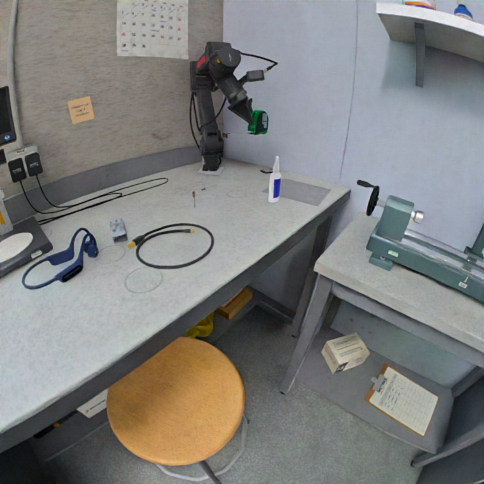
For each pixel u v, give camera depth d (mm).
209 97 768
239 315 1144
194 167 934
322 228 848
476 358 321
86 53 497
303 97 740
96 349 242
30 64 389
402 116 552
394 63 488
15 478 240
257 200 631
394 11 285
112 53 557
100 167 693
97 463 608
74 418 632
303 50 650
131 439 355
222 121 1036
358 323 973
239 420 415
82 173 652
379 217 741
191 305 314
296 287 1159
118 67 596
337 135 725
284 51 694
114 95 635
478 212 488
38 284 328
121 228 449
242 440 623
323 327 1060
